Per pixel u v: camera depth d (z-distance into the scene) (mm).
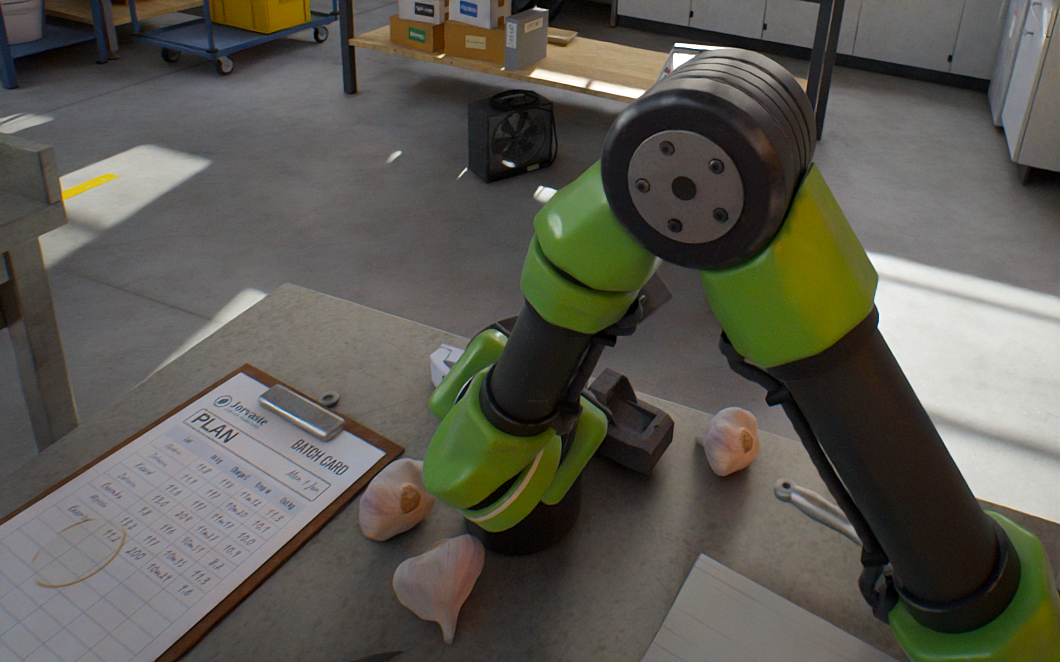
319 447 737
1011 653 257
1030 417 2077
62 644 554
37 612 573
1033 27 3586
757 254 251
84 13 3917
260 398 774
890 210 3129
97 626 568
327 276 2375
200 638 571
